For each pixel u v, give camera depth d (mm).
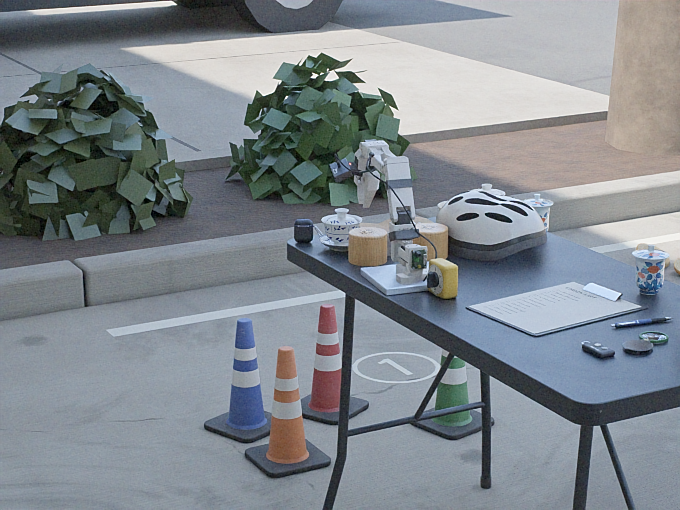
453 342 3101
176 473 4222
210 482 4166
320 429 4510
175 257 5729
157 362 5046
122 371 4969
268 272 5930
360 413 4626
